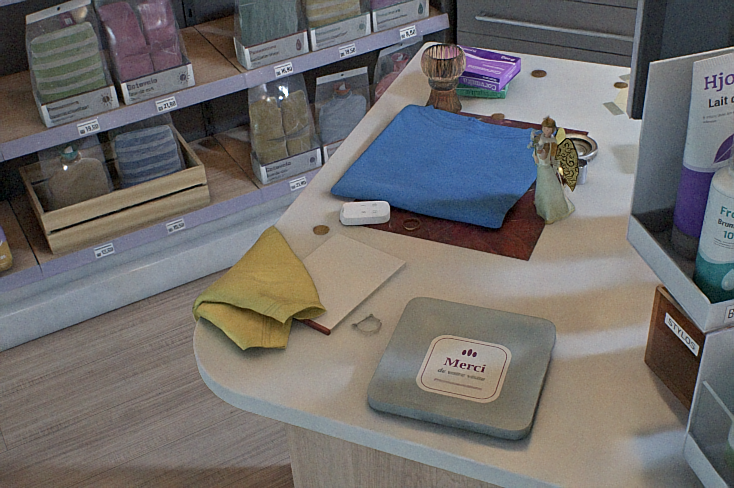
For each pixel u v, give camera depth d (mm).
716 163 756
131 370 2443
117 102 2376
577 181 1187
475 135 1282
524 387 909
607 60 2558
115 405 2348
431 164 1228
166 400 2352
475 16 2655
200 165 2591
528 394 896
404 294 1042
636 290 1026
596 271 1055
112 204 2520
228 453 2207
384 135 1286
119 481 2160
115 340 2536
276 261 1095
